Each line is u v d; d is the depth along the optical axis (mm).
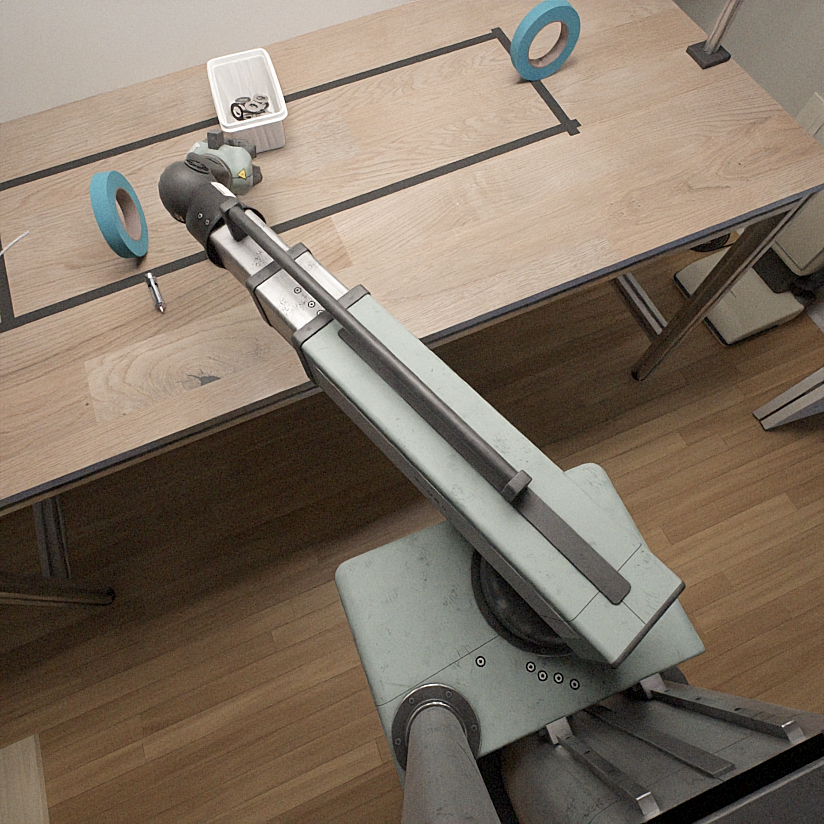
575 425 1595
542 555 432
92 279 853
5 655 1389
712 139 935
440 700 523
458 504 451
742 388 1628
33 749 1288
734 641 1355
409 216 886
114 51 973
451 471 461
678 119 956
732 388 1628
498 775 629
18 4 863
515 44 934
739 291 1674
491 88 1001
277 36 1063
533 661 542
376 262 851
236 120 985
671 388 1634
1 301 841
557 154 931
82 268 862
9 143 979
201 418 753
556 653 542
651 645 544
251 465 1574
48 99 998
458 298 820
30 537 1508
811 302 1667
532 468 460
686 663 1338
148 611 1422
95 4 903
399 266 846
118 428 750
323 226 883
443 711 487
